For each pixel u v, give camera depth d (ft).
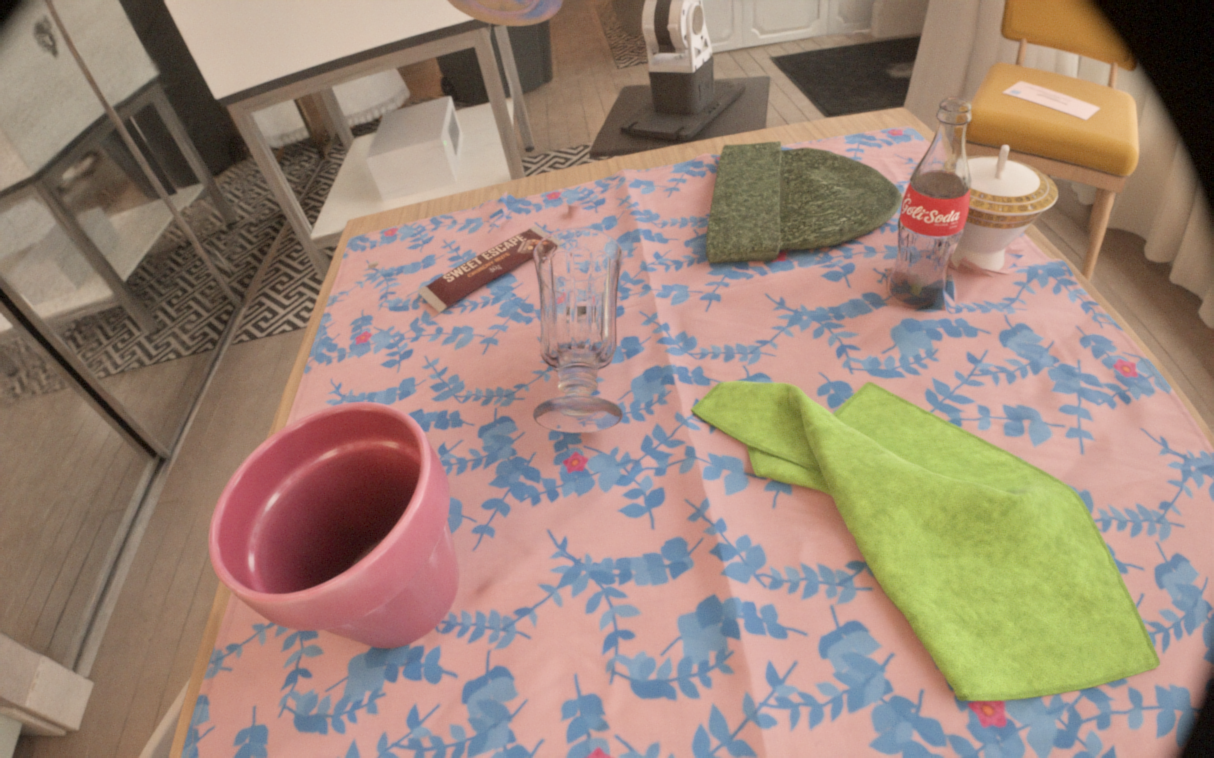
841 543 1.268
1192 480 1.166
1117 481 1.209
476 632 1.334
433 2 5.002
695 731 1.112
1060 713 0.974
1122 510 1.173
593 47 11.353
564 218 2.391
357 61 5.346
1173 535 1.108
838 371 1.597
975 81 5.539
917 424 1.428
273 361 6.626
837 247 1.932
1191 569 1.052
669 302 1.901
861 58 8.758
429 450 1.145
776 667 1.152
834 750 1.037
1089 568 1.109
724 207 2.083
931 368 1.537
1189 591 1.027
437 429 1.772
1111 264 4.983
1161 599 1.039
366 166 7.697
